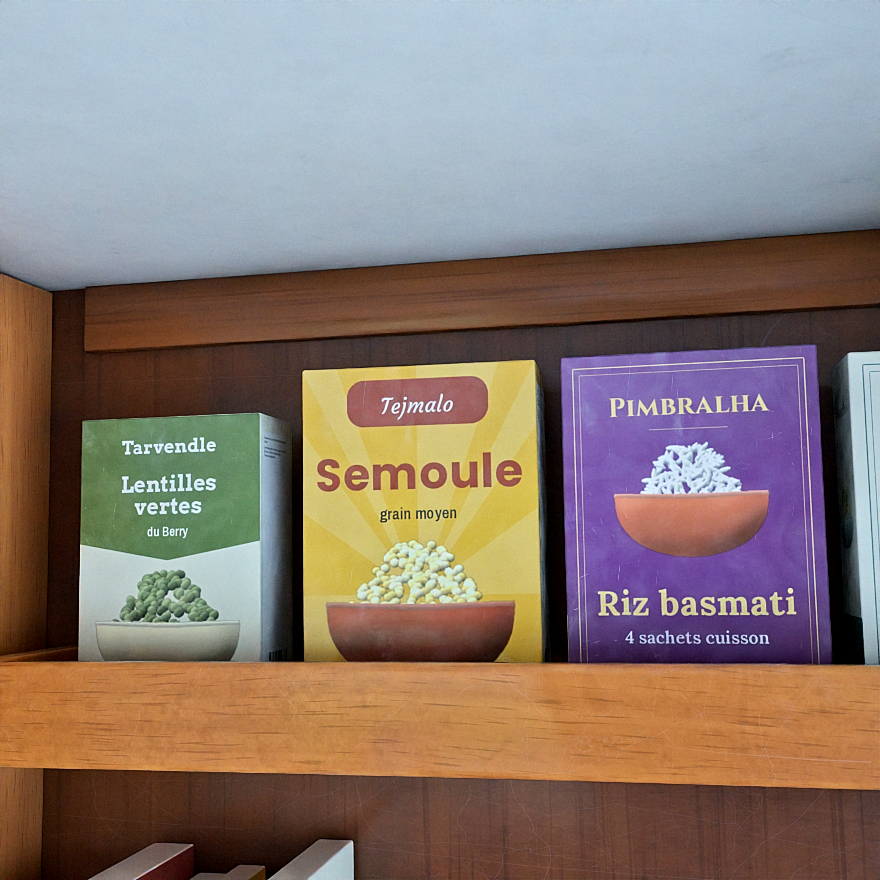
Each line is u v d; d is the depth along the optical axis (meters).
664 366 0.533
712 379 0.527
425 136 0.445
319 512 0.560
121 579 0.581
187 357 0.666
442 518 0.548
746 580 0.515
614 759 0.474
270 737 0.506
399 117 0.425
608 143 0.456
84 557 0.587
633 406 0.534
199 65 0.378
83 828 0.652
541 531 0.548
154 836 0.643
